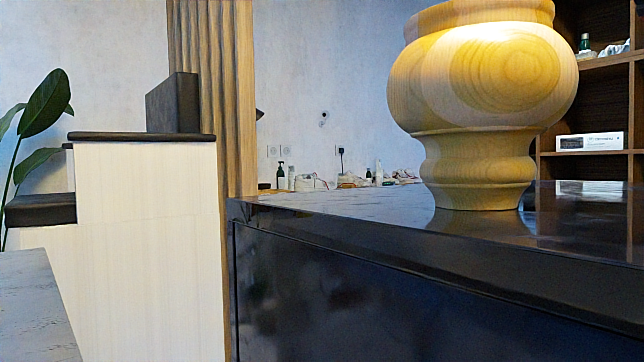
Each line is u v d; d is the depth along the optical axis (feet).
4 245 5.954
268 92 8.716
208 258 4.646
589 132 6.253
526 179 0.986
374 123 10.426
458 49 0.895
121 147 4.121
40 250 1.873
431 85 0.927
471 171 0.970
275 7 8.754
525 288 0.598
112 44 7.020
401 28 10.870
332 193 1.669
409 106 0.996
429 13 0.977
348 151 9.977
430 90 0.932
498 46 0.866
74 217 4.069
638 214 0.883
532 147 12.473
